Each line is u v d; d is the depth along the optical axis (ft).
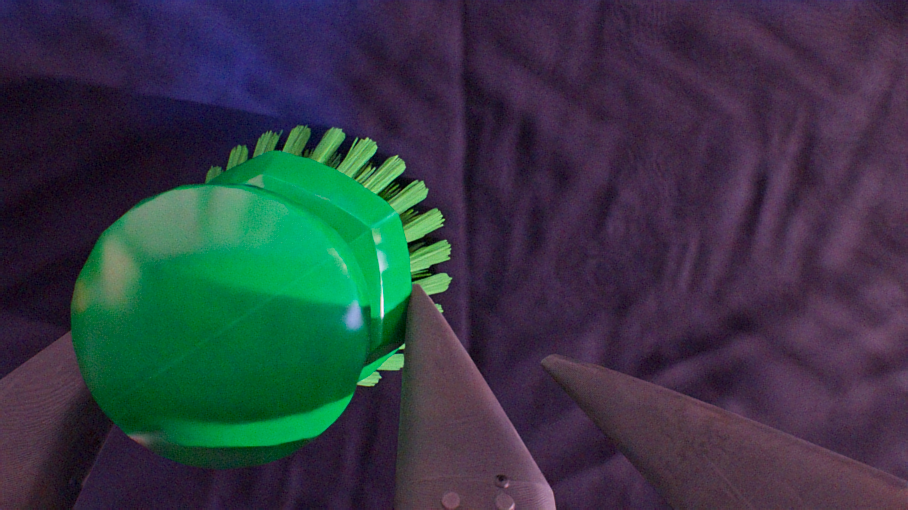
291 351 0.431
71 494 0.485
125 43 0.745
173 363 0.419
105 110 0.756
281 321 0.426
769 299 0.797
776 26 0.749
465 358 0.576
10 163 0.764
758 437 0.375
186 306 0.416
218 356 0.418
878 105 0.763
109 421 0.541
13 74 0.749
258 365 0.425
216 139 0.762
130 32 0.743
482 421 0.509
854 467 0.349
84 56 0.747
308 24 0.744
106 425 0.536
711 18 0.747
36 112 0.755
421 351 0.578
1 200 0.770
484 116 0.761
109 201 0.772
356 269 0.469
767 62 0.755
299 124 0.760
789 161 0.772
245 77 0.752
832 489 0.342
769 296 0.797
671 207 0.779
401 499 0.457
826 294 0.797
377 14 0.743
